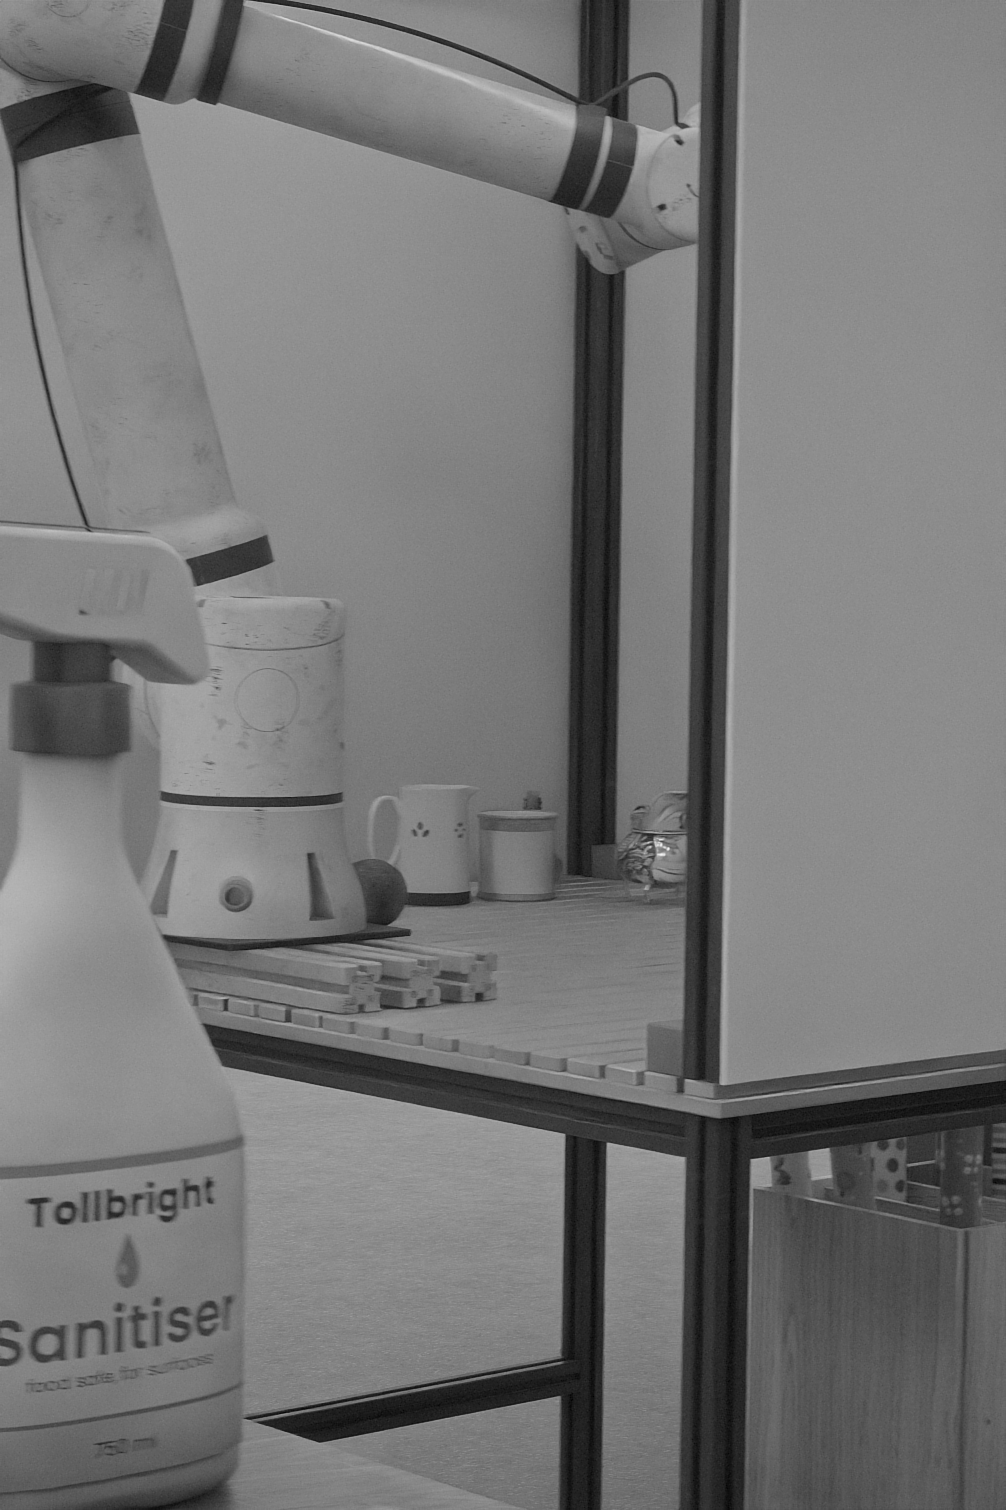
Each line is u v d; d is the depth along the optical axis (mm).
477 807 4195
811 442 2765
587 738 4253
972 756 2901
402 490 4097
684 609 4189
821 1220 4172
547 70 4199
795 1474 4216
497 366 4176
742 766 2737
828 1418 4174
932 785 2873
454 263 4127
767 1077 2773
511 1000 3197
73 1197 1022
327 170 4003
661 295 4200
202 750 3232
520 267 4190
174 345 3406
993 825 2922
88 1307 1027
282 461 3986
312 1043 3101
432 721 4144
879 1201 4254
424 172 4091
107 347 3388
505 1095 2951
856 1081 2853
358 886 3297
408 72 3310
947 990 2898
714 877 2746
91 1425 1030
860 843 2824
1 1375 1015
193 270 3895
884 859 2843
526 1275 5832
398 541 4097
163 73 3256
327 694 3256
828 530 2782
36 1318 1018
